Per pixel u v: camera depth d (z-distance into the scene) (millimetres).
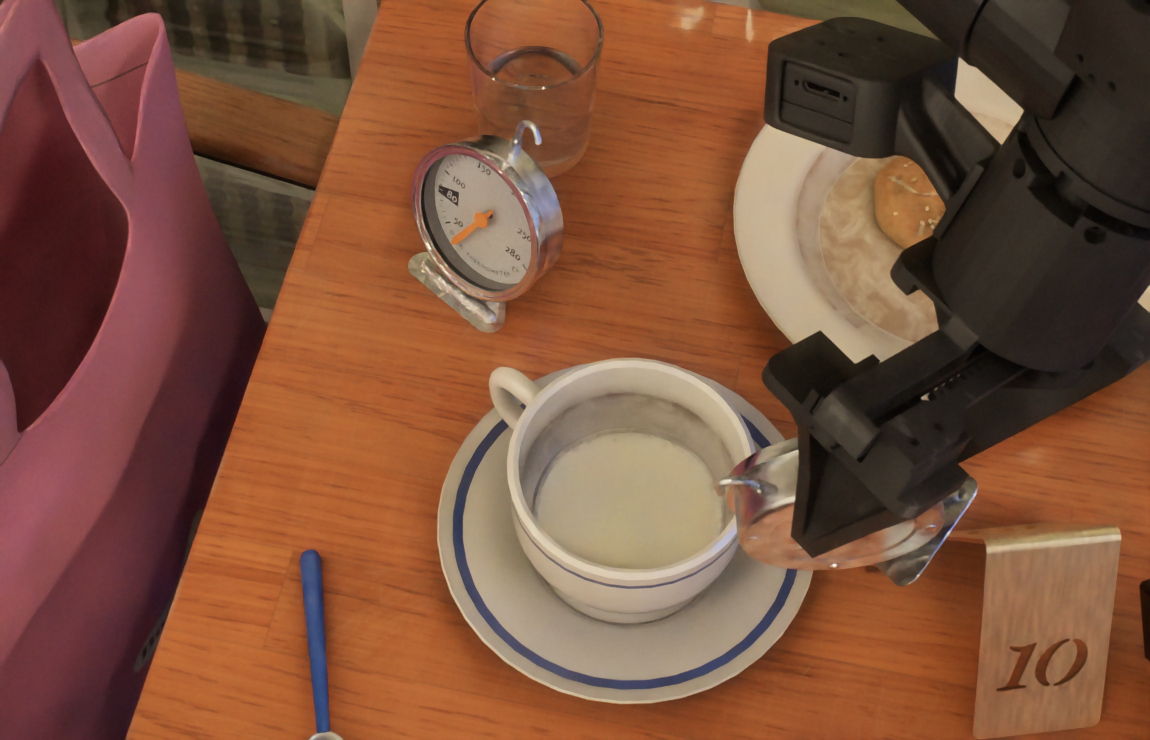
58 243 1102
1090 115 553
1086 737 795
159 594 1021
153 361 941
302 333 896
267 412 874
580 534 814
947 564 836
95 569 946
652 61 984
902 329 893
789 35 642
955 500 698
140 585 987
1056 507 851
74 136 1050
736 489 680
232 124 1076
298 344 893
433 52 986
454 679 806
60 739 984
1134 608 826
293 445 865
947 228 614
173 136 982
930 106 621
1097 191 559
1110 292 580
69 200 1083
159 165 957
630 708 800
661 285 912
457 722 796
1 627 904
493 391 826
